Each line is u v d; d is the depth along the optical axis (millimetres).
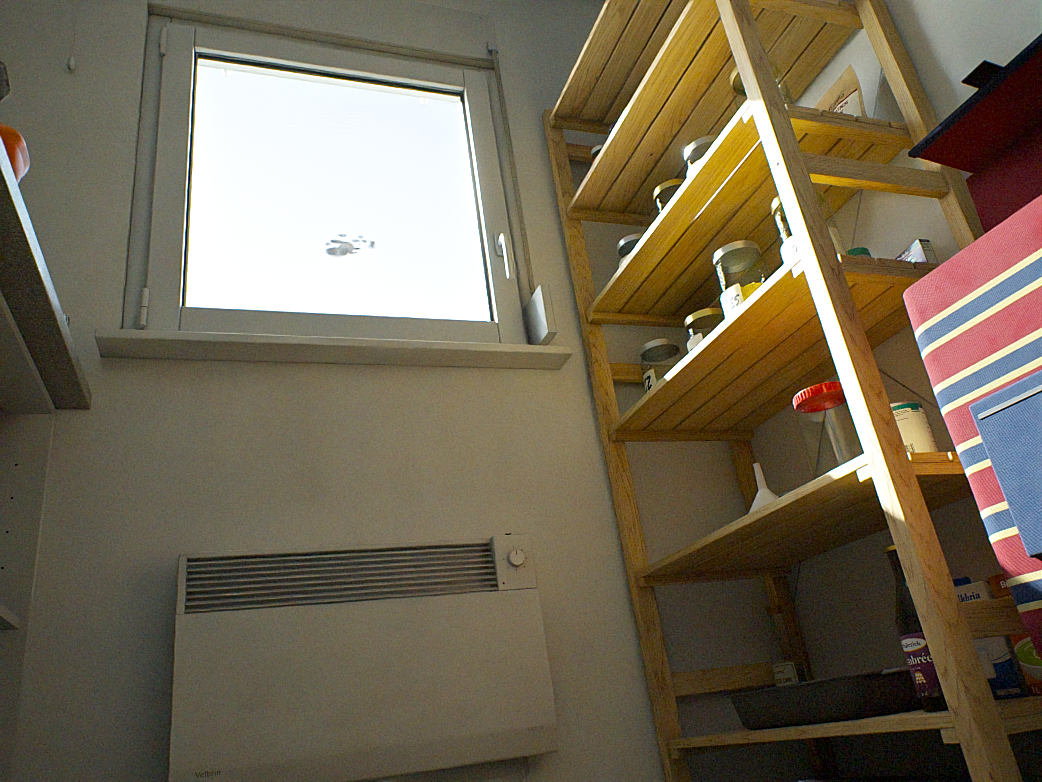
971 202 1383
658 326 2041
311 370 1744
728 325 1412
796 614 1806
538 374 1928
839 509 1338
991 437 932
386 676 1439
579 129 2257
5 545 1395
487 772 1503
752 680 1708
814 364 1625
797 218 1234
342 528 1615
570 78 2106
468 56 2323
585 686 1634
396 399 1779
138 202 1815
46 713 1325
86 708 1346
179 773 1277
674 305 1986
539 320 1922
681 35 1611
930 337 1026
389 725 1406
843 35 1667
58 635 1379
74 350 1393
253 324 1751
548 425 1875
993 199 1239
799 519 1369
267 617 1419
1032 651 1120
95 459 1522
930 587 992
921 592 1000
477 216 2118
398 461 1716
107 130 1841
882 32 1538
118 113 1870
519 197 2124
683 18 1573
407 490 1694
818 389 1305
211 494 1563
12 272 1130
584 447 1880
